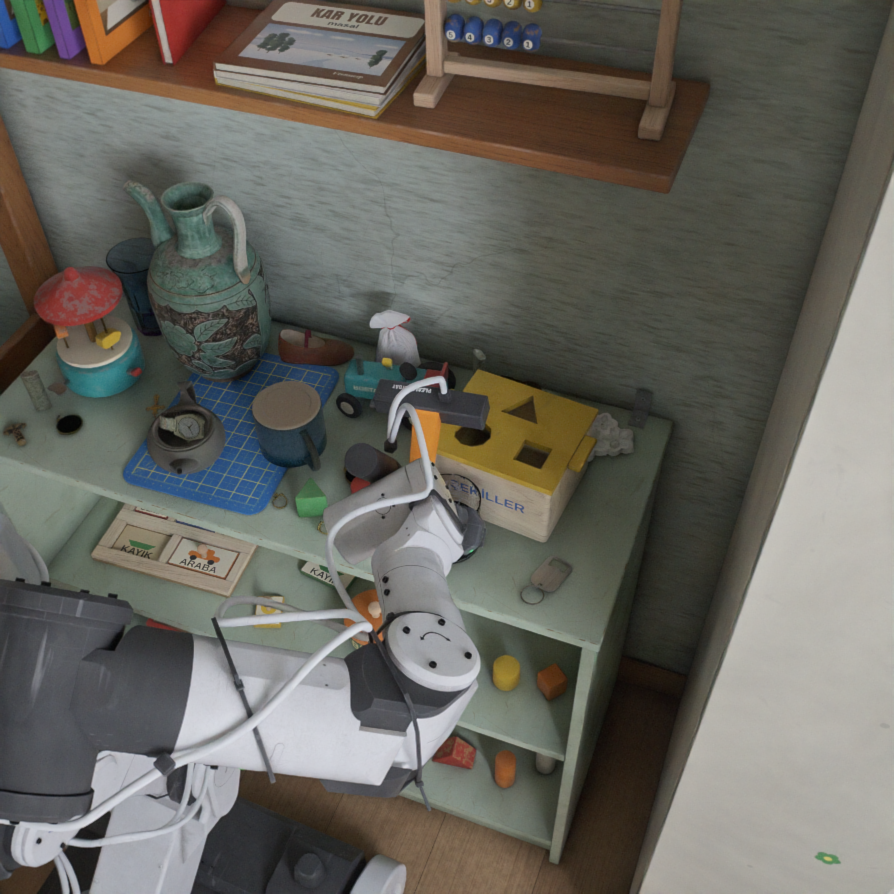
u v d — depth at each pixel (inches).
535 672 62.74
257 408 55.46
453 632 32.19
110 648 27.50
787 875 45.56
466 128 41.77
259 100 43.69
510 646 64.00
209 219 54.12
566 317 56.59
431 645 31.26
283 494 55.45
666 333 54.81
